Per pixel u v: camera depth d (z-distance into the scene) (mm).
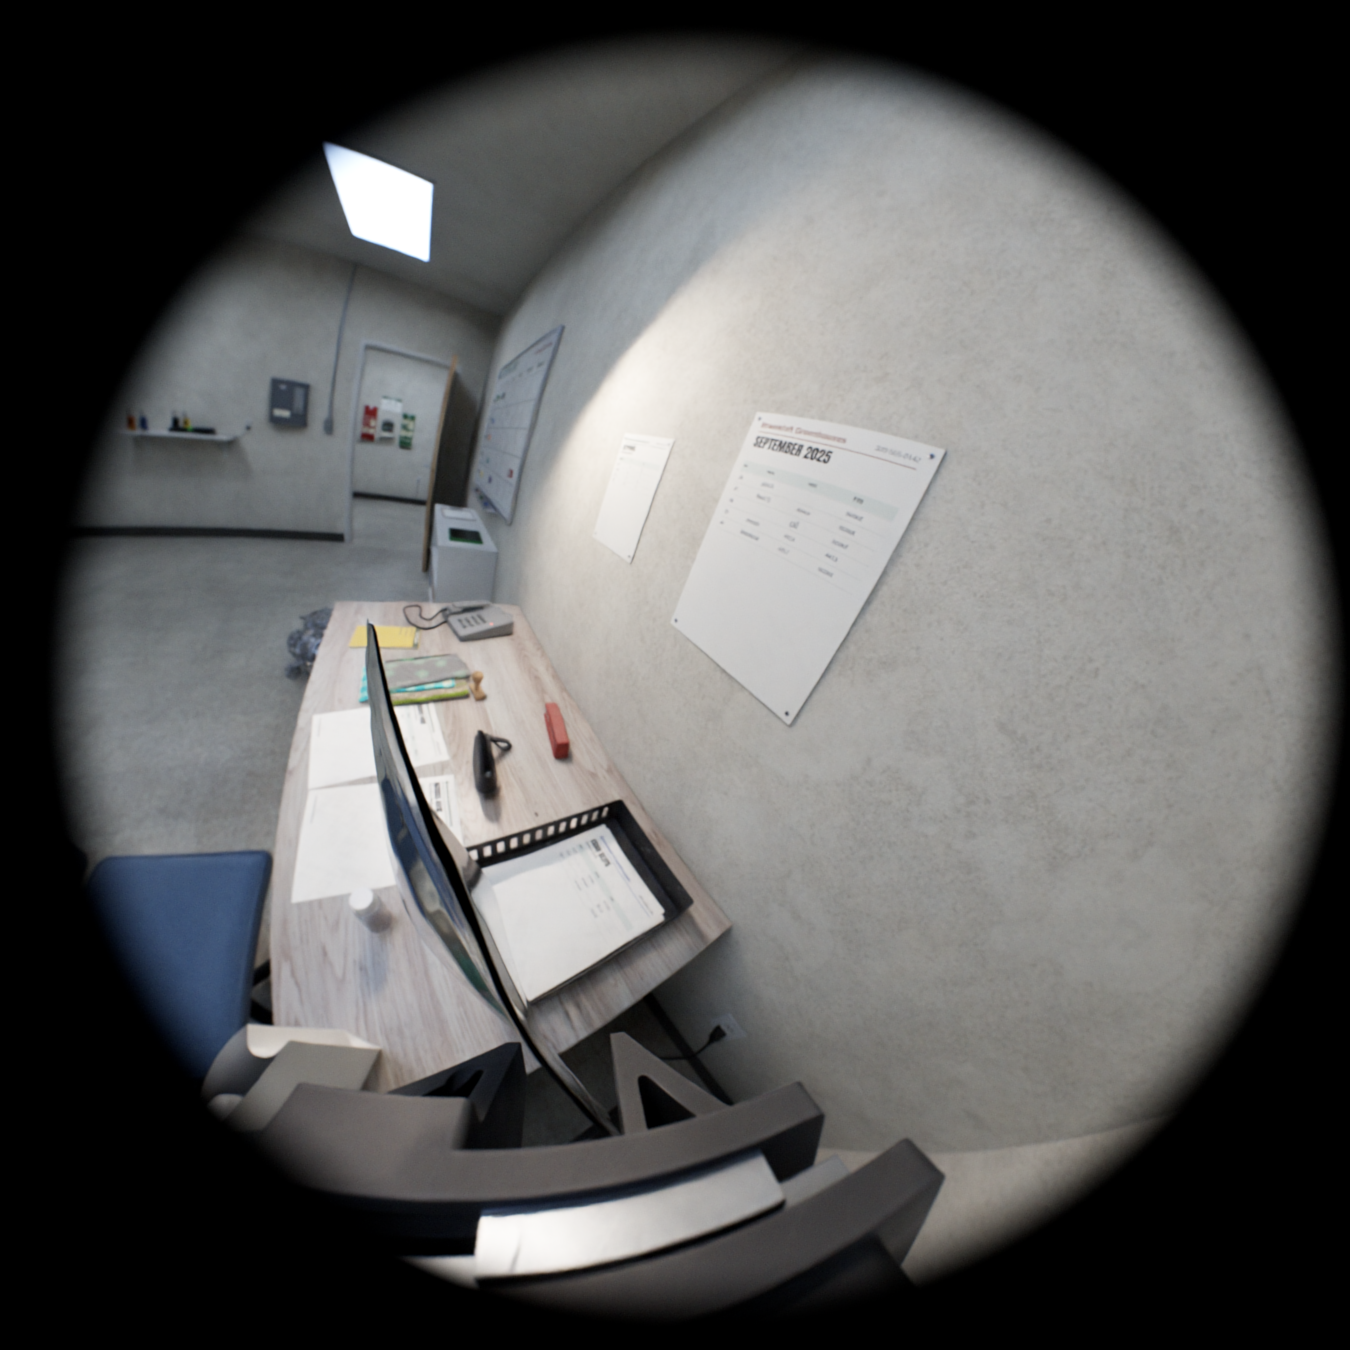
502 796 599
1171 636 156
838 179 257
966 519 279
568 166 617
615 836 631
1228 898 102
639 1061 58
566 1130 478
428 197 703
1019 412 220
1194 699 144
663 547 624
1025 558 244
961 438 266
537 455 1154
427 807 59
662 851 647
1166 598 157
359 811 426
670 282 553
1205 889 120
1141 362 126
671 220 529
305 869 310
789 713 454
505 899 436
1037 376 197
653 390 618
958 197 173
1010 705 266
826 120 221
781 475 428
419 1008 265
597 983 392
